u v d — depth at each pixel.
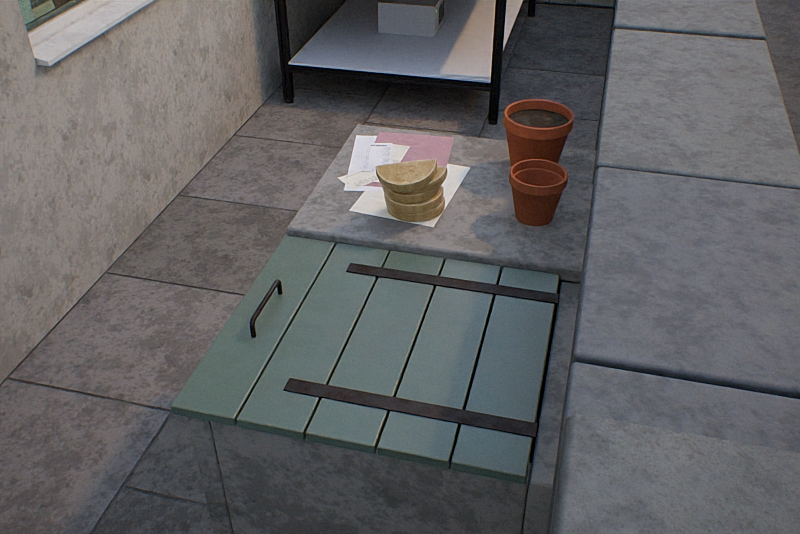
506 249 1.764
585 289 1.100
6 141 2.474
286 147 3.922
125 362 2.684
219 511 1.582
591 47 4.956
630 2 2.067
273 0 4.274
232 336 1.560
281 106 4.302
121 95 3.036
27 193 2.601
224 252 3.201
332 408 1.403
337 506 1.472
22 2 2.623
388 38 4.454
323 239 1.834
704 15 1.982
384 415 1.389
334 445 1.358
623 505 0.497
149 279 3.065
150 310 2.906
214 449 1.472
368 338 1.552
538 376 1.464
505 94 4.404
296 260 1.764
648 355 0.991
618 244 1.187
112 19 2.849
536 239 1.794
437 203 1.844
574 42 5.027
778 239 1.194
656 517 0.490
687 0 2.076
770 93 1.619
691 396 0.933
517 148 1.971
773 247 1.177
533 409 1.397
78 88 2.779
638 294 1.090
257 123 4.138
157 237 3.292
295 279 1.708
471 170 2.050
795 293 1.089
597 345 1.007
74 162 2.816
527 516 1.351
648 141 1.455
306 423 1.377
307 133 4.041
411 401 1.411
